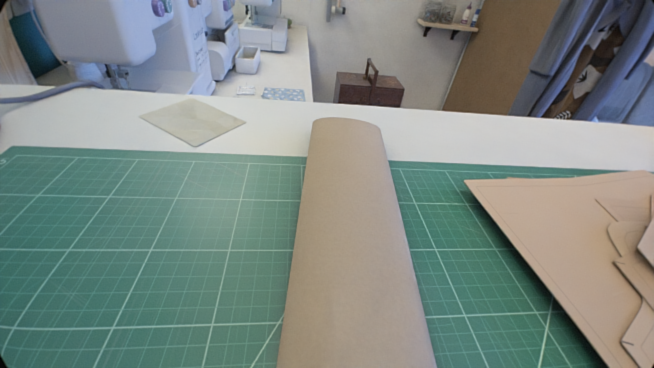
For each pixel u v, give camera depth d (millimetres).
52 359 131
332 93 2000
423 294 179
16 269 162
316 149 264
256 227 206
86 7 407
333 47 1797
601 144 389
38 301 150
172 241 189
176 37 626
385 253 176
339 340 133
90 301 153
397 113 393
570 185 271
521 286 191
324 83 1948
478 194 244
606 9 1032
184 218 205
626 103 1828
